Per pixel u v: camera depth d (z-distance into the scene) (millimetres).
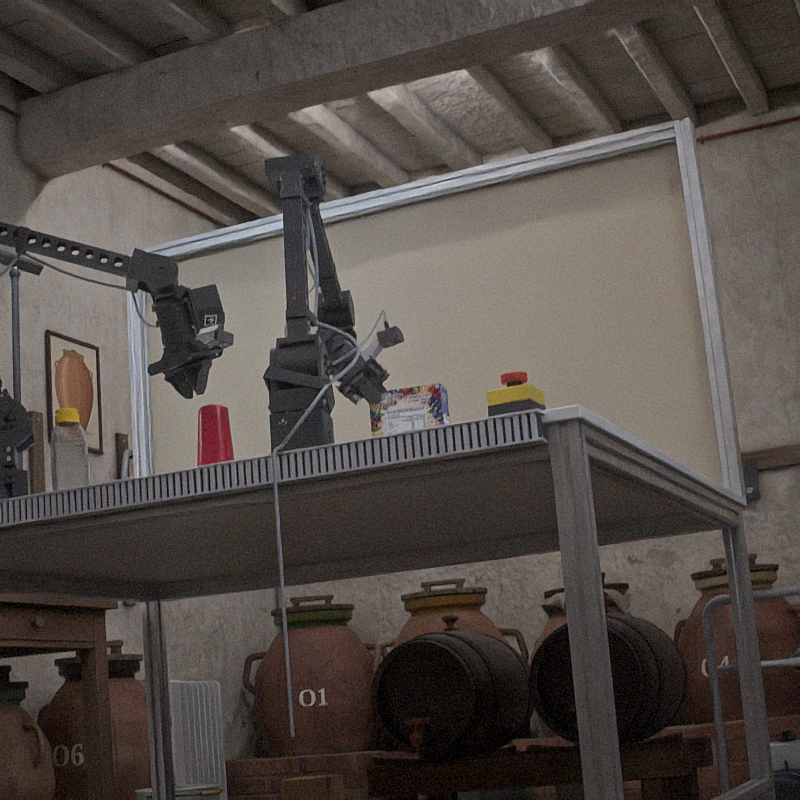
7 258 3288
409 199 3532
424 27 4599
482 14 4520
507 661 3702
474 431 1956
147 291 2555
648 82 5834
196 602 5923
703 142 6073
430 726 3525
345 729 5771
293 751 5771
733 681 5080
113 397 5593
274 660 5888
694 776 3581
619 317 3289
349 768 5482
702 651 5176
